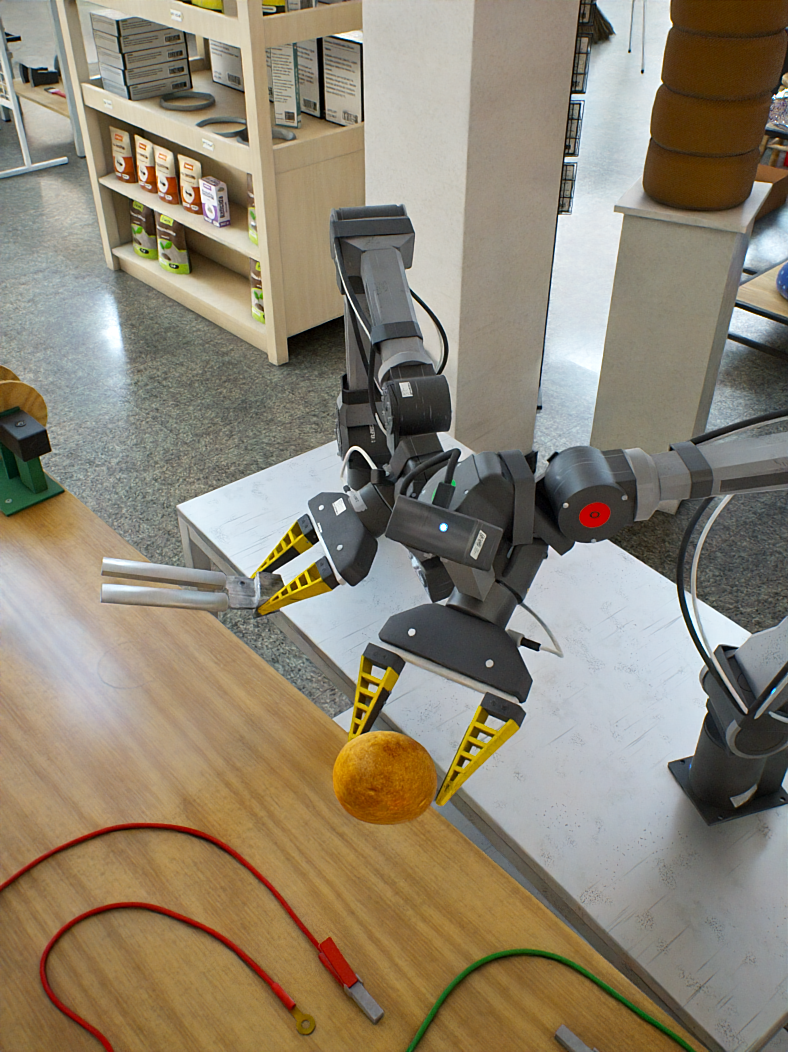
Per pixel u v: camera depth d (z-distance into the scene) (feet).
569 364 11.121
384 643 2.592
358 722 2.504
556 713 3.574
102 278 12.916
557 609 4.009
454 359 7.915
